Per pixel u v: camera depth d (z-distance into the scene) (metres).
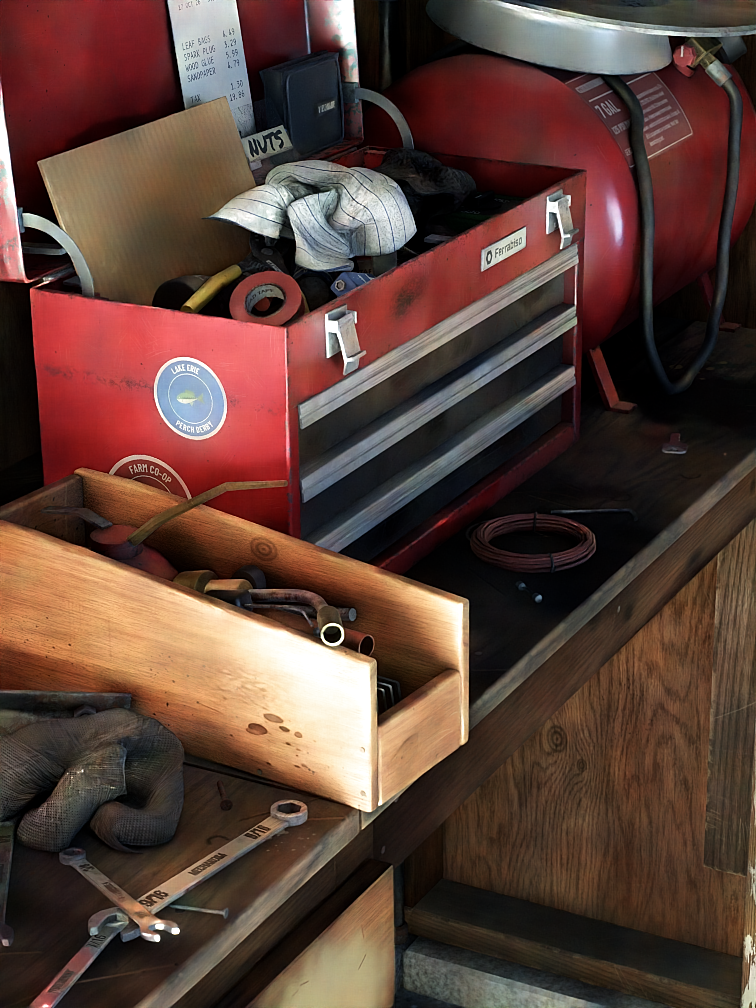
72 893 1.396
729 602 2.534
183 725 1.552
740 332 2.426
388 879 1.547
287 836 1.457
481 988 2.901
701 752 2.787
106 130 1.858
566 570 1.845
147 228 1.823
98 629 1.570
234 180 1.933
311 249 1.733
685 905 2.871
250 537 1.614
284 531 1.666
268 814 1.484
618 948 2.876
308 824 1.471
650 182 2.120
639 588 1.946
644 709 2.806
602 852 2.904
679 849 2.848
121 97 1.872
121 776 1.456
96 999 1.291
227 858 1.418
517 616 1.764
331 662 1.460
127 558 1.601
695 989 2.796
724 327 2.430
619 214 2.109
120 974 1.314
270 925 1.450
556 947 2.880
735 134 2.278
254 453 1.656
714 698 2.583
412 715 1.501
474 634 1.735
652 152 2.168
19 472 2.063
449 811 1.669
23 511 1.640
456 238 1.825
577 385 2.096
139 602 1.540
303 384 1.643
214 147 1.917
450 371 1.882
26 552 1.587
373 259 1.783
